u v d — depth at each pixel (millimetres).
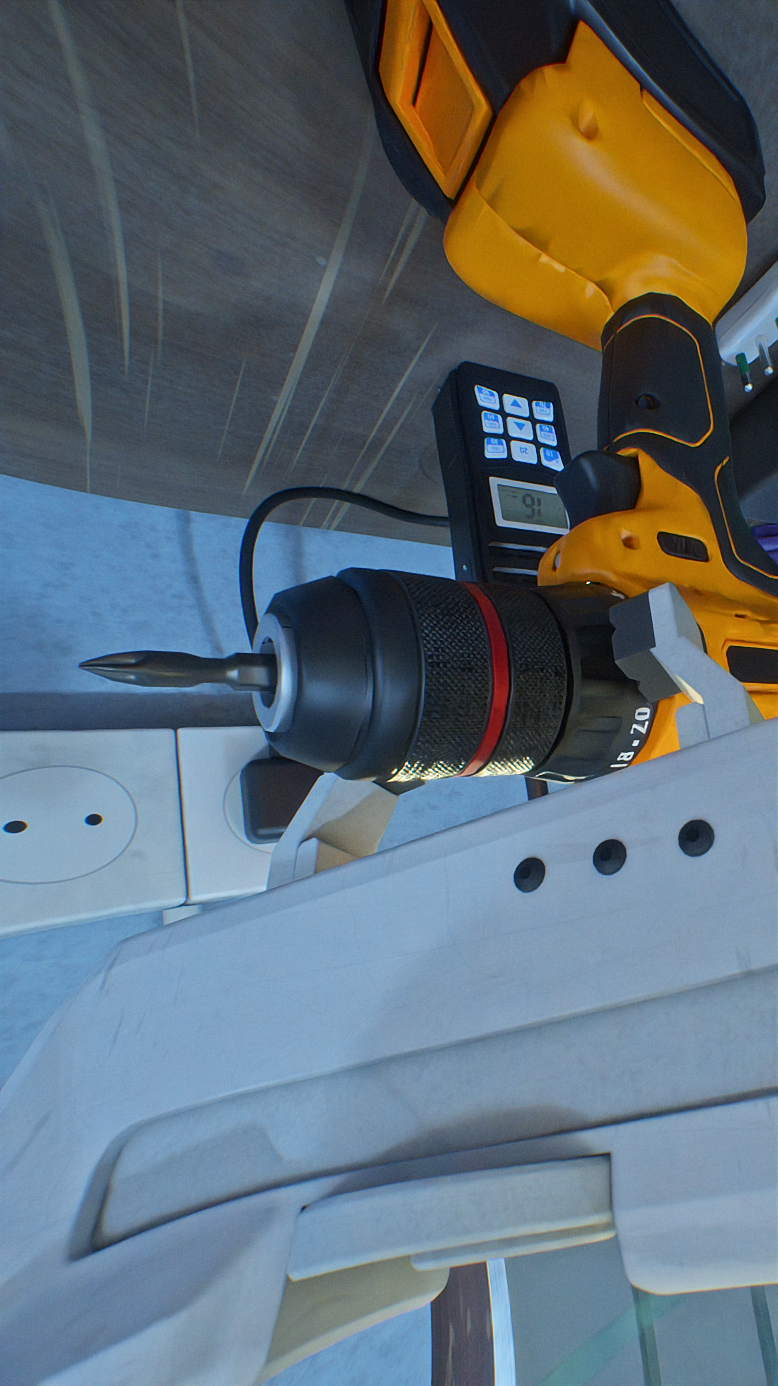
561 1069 107
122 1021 146
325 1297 117
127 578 402
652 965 106
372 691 130
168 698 400
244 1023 133
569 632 158
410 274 291
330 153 247
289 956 136
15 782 326
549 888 119
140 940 157
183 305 291
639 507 198
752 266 320
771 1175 87
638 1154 95
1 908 316
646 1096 100
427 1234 88
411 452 405
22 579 378
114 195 259
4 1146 138
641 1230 90
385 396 357
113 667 118
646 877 112
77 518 397
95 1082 141
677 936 106
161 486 392
